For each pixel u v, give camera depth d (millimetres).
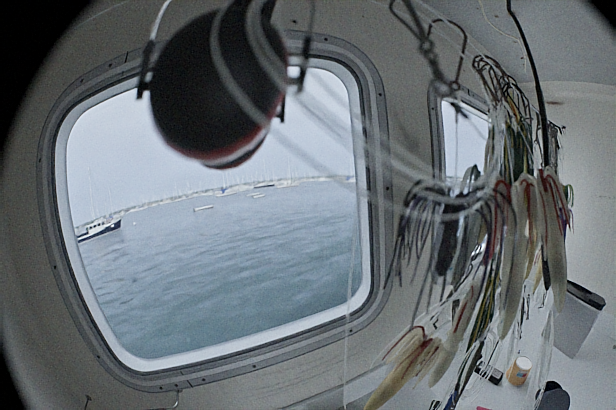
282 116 156
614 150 268
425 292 575
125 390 230
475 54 412
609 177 339
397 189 426
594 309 346
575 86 289
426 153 441
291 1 201
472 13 217
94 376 182
